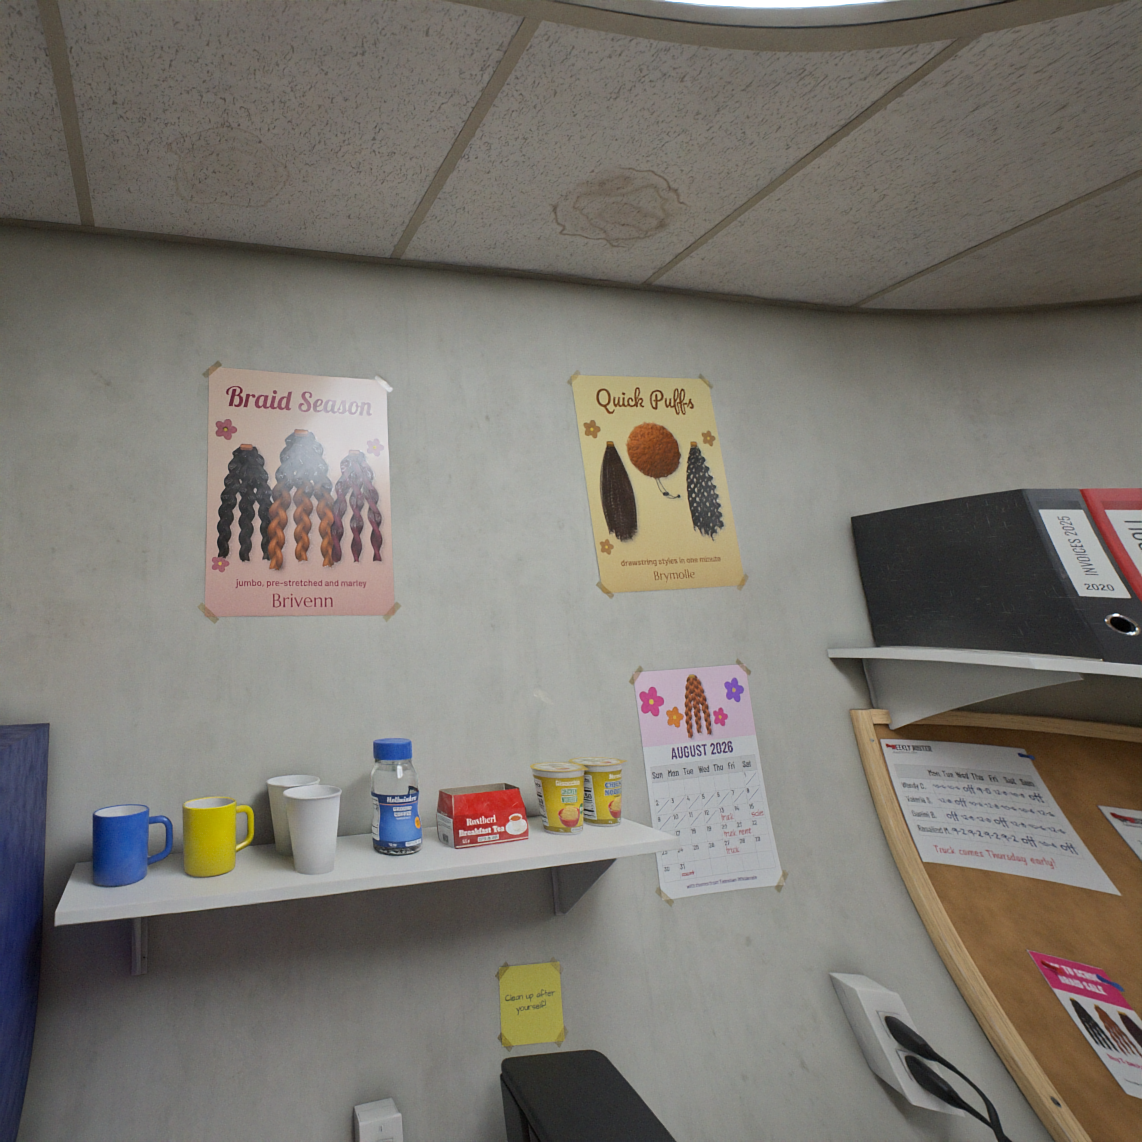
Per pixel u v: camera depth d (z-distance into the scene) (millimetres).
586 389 1483
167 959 1076
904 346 1737
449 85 981
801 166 1183
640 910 1276
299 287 1370
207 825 992
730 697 1413
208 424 1267
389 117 1038
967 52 1045
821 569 1538
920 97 1094
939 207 1354
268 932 1119
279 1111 1073
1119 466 1761
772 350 1636
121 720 1131
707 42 932
